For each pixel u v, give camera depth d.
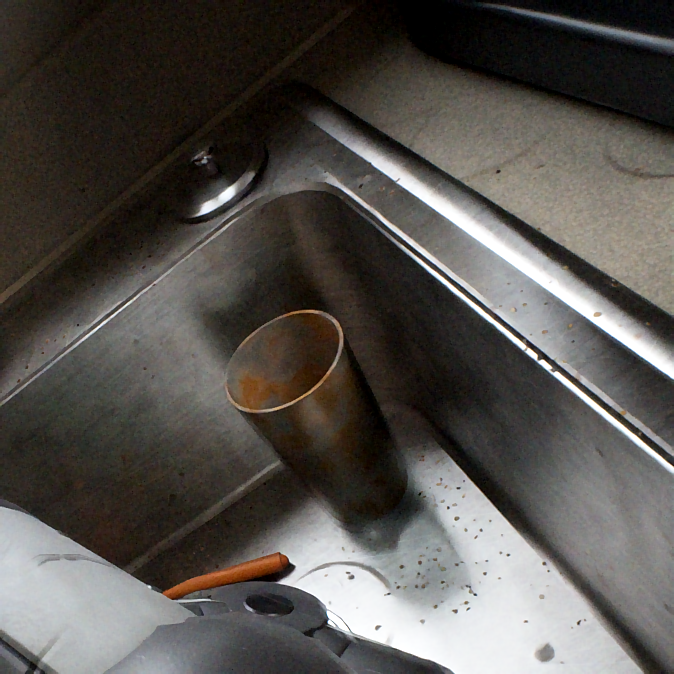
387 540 0.497
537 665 0.407
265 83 0.521
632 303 0.276
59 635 0.088
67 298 0.518
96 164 0.531
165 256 0.475
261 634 0.081
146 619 0.088
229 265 0.474
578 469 0.317
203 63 0.506
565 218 0.318
